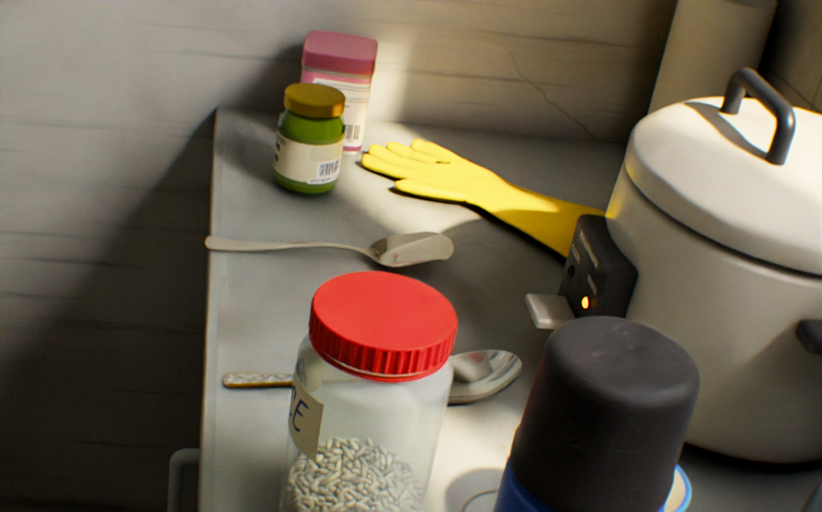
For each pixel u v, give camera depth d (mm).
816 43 1193
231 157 1205
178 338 1483
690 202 779
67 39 1261
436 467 805
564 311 888
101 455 1566
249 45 1293
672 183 794
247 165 1194
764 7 1223
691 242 786
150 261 1420
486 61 1340
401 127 1350
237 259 1019
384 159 1239
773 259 754
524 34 1328
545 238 1118
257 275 1000
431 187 1176
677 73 1278
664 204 800
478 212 1179
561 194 1251
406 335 645
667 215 807
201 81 1308
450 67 1338
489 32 1322
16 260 1395
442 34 1316
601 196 1264
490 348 954
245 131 1271
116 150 1338
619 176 881
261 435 806
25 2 1233
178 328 1475
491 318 997
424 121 1370
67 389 1503
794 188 767
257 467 775
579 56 1351
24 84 1281
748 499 824
